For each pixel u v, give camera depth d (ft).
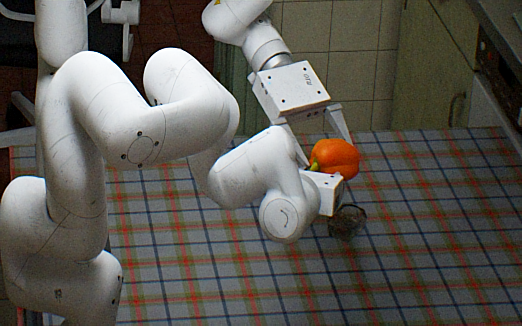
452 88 12.610
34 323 8.286
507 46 11.068
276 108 8.508
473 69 12.074
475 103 12.035
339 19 14.116
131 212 9.416
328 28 14.138
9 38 14.210
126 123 6.189
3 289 13.397
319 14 14.068
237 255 9.050
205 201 9.552
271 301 8.667
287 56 8.754
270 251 9.098
